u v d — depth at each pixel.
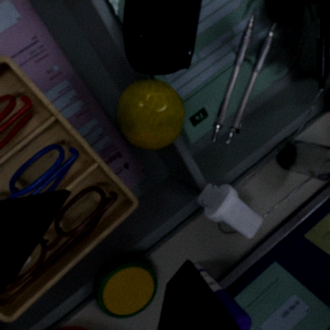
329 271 0.342
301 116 0.391
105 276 0.302
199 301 0.064
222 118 0.322
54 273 0.275
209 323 0.058
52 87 0.360
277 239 0.380
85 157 0.281
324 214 0.391
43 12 0.342
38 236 0.057
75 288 0.333
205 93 0.435
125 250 0.343
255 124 0.437
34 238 0.055
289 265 0.363
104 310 0.308
